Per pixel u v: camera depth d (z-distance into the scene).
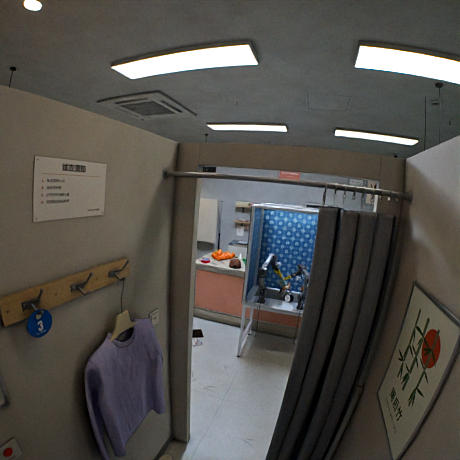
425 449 0.423
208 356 2.906
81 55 1.595
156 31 1.363
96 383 0.850
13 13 0.920
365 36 1.175
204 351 3.002
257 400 2.221
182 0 1.057
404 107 2.058
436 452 0.377
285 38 1.374
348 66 1.584
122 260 1.017
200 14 1.188
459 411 0.365
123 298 1.070
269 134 4.198
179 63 1.774
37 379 0.634
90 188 0.819
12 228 0.558
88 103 2.816
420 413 0.511
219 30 1.352
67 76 1.954
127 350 1.003
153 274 1.289
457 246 0.546
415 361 0.644
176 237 1.420
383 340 0.994
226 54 1.606
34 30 1.143
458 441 0.326
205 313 3.798
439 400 0.455
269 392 2.343
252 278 3.253
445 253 0.608
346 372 1.034
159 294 1.366
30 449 0.559
